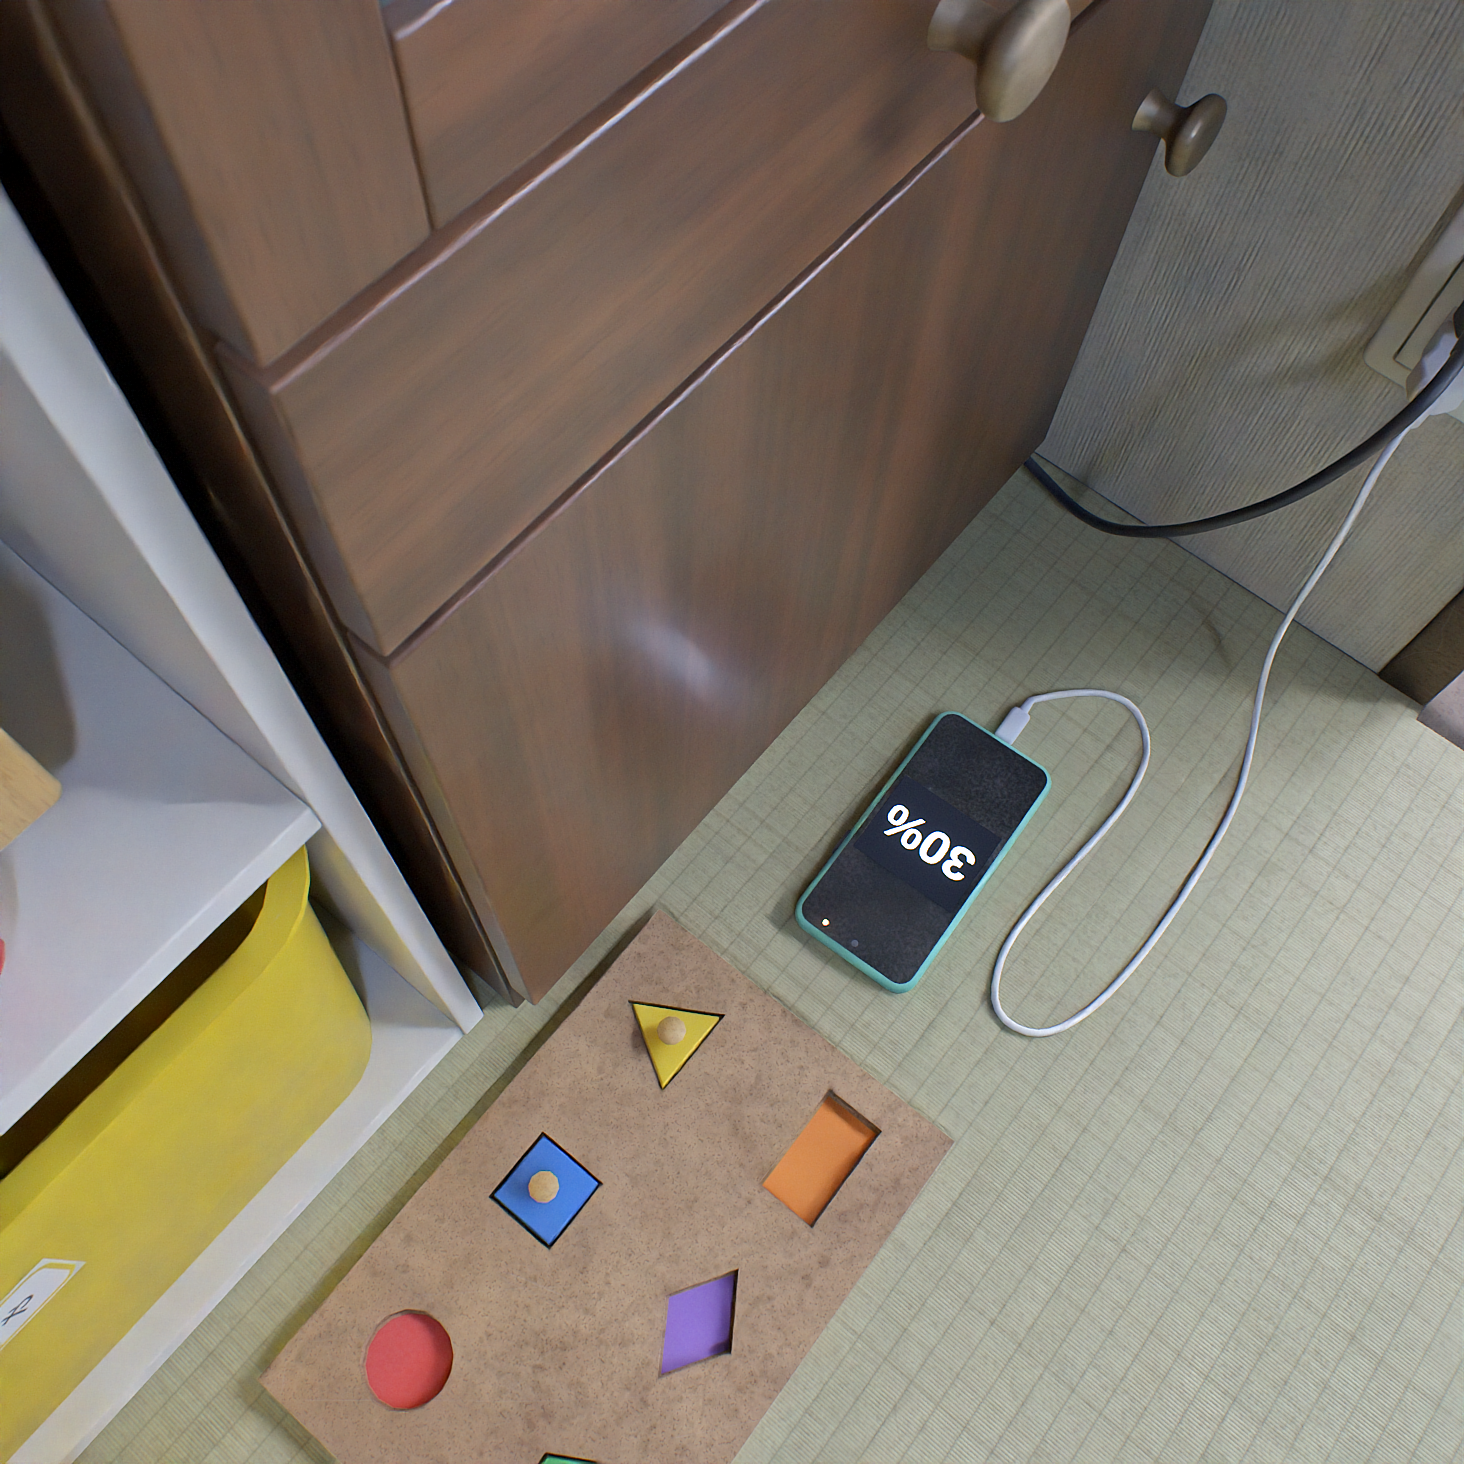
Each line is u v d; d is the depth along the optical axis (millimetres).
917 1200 643
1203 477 754
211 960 661
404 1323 608
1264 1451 603
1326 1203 649
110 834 391
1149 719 757
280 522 286
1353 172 569
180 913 382
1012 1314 623
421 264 244
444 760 378
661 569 422
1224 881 717
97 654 416
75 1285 495
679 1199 629
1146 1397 611
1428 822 736
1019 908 707
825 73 316
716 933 696
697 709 545
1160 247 662
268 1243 619
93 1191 449
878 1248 622
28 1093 366
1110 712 758
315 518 269
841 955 688
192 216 196
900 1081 667
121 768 400
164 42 174
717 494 422
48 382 228
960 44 345
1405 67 525
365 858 446
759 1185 632
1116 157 547
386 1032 654
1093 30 439
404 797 435
